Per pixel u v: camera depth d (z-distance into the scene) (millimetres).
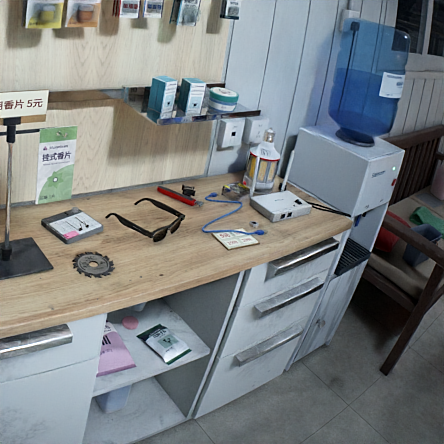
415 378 1388
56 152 968
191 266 1051
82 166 1298
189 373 1322
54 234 1150
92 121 1262
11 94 905
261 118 1516
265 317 1241
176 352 1213
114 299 933
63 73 1181
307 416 1357
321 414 1350
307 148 1532
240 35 1391
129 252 1098
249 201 1373
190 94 1163
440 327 1652
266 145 1400
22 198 1258
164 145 1389
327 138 1466
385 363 1473
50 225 1168
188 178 1501
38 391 960
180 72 1323
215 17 1308
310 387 1498
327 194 1453
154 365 1178
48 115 1204
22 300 916
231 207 1333
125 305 945
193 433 1358
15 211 1250
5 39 1094
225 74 1423
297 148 1576
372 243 1521
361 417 1278
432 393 1290
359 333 1756
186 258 1081
